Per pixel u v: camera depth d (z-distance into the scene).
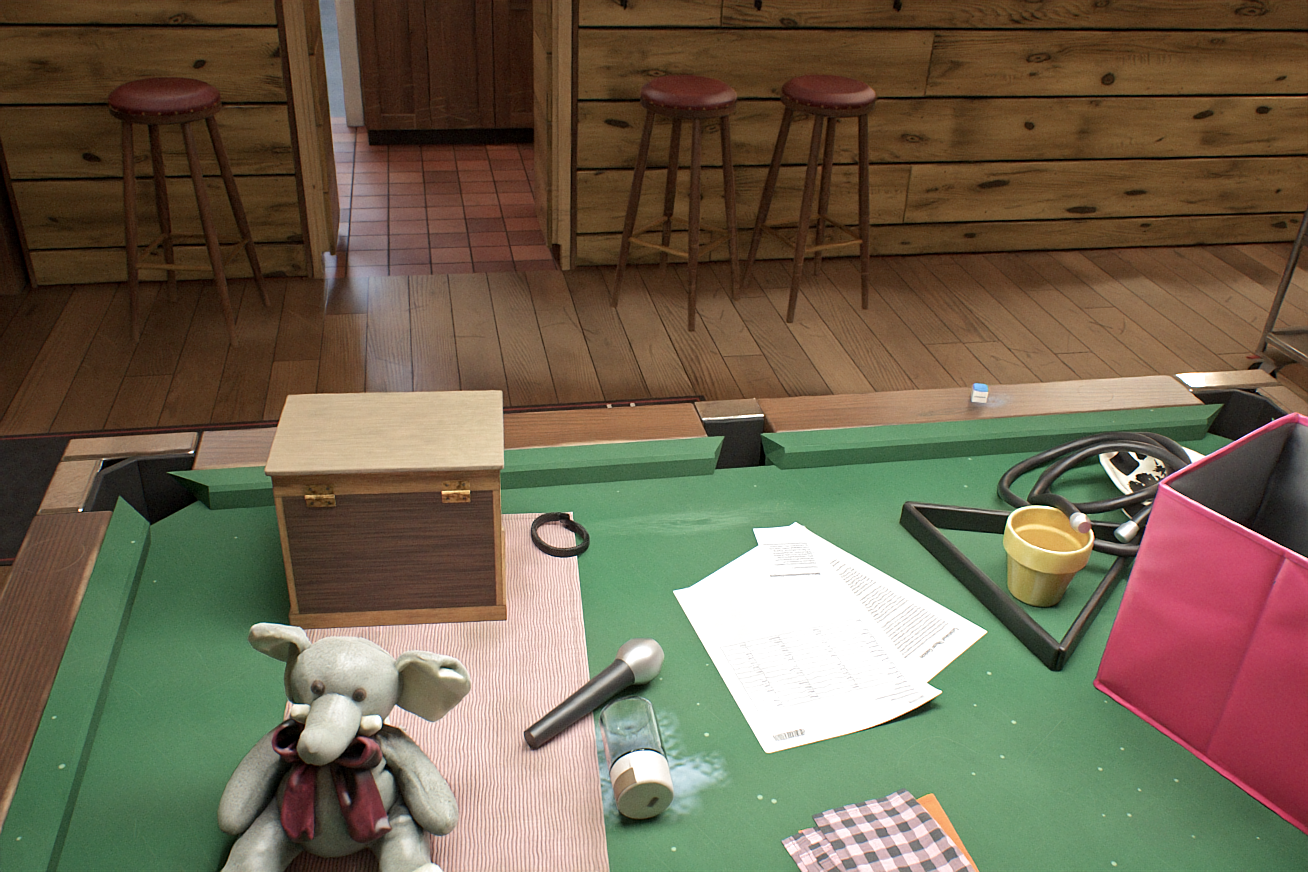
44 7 3.475
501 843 1.079
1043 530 1.452
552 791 1.135
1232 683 1.160
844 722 1.239
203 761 1.154
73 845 1.061
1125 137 4.414
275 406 3.301
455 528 1.275
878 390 3.546
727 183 3.830
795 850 1.090
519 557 1.457
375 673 1.017
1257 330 4.055
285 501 1.229
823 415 1.733
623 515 1.555
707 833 1.105
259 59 3.668
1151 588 1.204
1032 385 1.847
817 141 3.690
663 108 3.552
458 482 1.242
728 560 1.479
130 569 1.349
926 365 3.707
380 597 1.312
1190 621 1.175
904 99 4.176
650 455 1.615
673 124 3.831
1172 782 1.187
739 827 1.113
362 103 5.624
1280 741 1.132
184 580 1.396
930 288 4.249
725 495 1.607
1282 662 1.106
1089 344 3.896
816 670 1.306
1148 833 1.129
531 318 3.878
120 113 3.256
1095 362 3.780
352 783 1.017
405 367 3.539
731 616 1.381
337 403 1.328
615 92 3.943
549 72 3.922
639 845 1.089
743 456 1.748
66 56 3.555
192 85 3.382
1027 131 4.321
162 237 3.684
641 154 3.716
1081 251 4.642
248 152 3.811
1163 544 1.174
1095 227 4.598
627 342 3.754
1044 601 1.416
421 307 3.914
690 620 1.372
